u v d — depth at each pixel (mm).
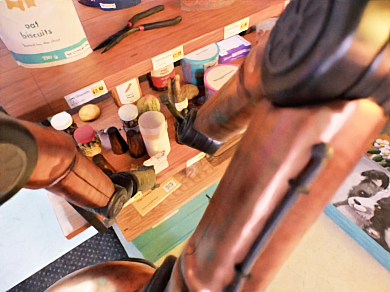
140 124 709
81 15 588
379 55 130
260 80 193
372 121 150
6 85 439
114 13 587
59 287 463
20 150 220
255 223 181
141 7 600
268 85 178
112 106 967
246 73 252
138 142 775
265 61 193
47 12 401
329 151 149
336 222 1555
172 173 794
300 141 158
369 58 129
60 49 446
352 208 1377
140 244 1111
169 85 854
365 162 1162
